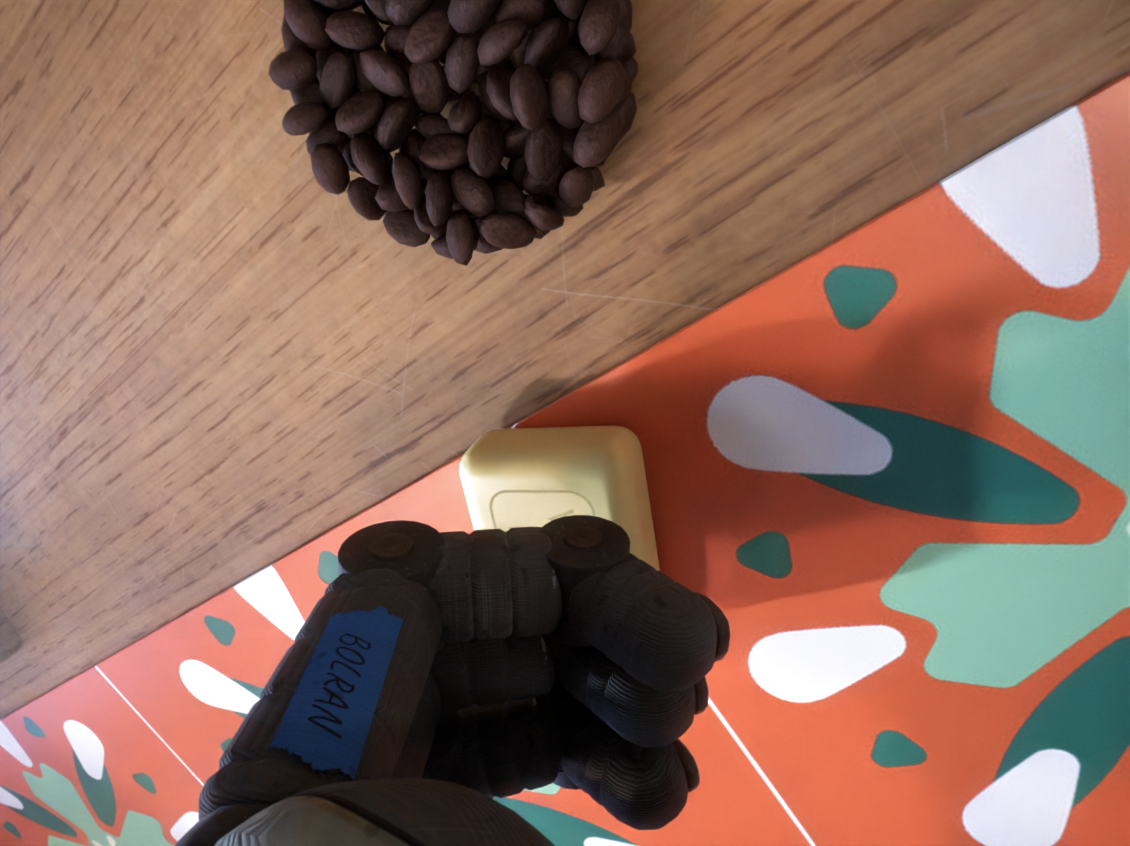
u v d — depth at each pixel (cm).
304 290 17.0
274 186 16.1
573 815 21.4
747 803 18.9
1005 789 16.2
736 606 16.5
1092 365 12.2
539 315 15.3
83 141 17.3
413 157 13.3
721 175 13.1
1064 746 15.3
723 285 13.9
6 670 29.7
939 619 15.0
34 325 20.5
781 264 13.4
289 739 7.1
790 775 18.1
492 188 12.9
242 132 15.8
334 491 19.4
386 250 15.9
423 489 18.0
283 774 6.8
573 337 15.3
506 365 16.1
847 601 15.5
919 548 14.5
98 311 19.4
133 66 16.0
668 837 20.5
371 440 18.2
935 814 17.1
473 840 5.5
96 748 29.4
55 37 16.3
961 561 14.3
